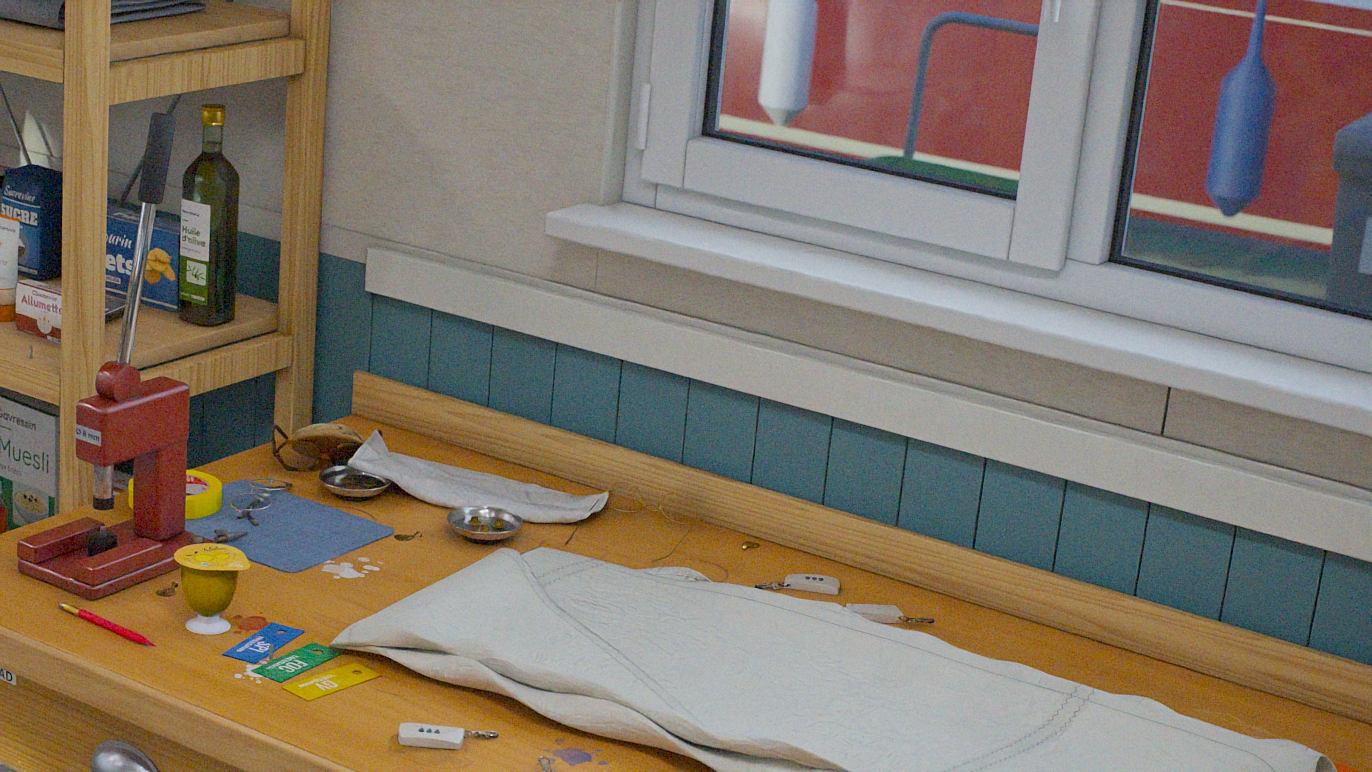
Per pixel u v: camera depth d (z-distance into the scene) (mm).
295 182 3226
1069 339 2597
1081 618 2716
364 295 3280
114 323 3212
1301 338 2570
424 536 2885
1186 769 2368
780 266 2796
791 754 2261
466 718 2421
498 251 3133
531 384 3146
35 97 3578
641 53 2983
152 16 3100
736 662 2571
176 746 2459
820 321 2873
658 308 3004
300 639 2577
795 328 2896
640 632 2632
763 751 2285
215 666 2498
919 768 2351
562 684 2415
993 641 2693
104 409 2632
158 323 3224
